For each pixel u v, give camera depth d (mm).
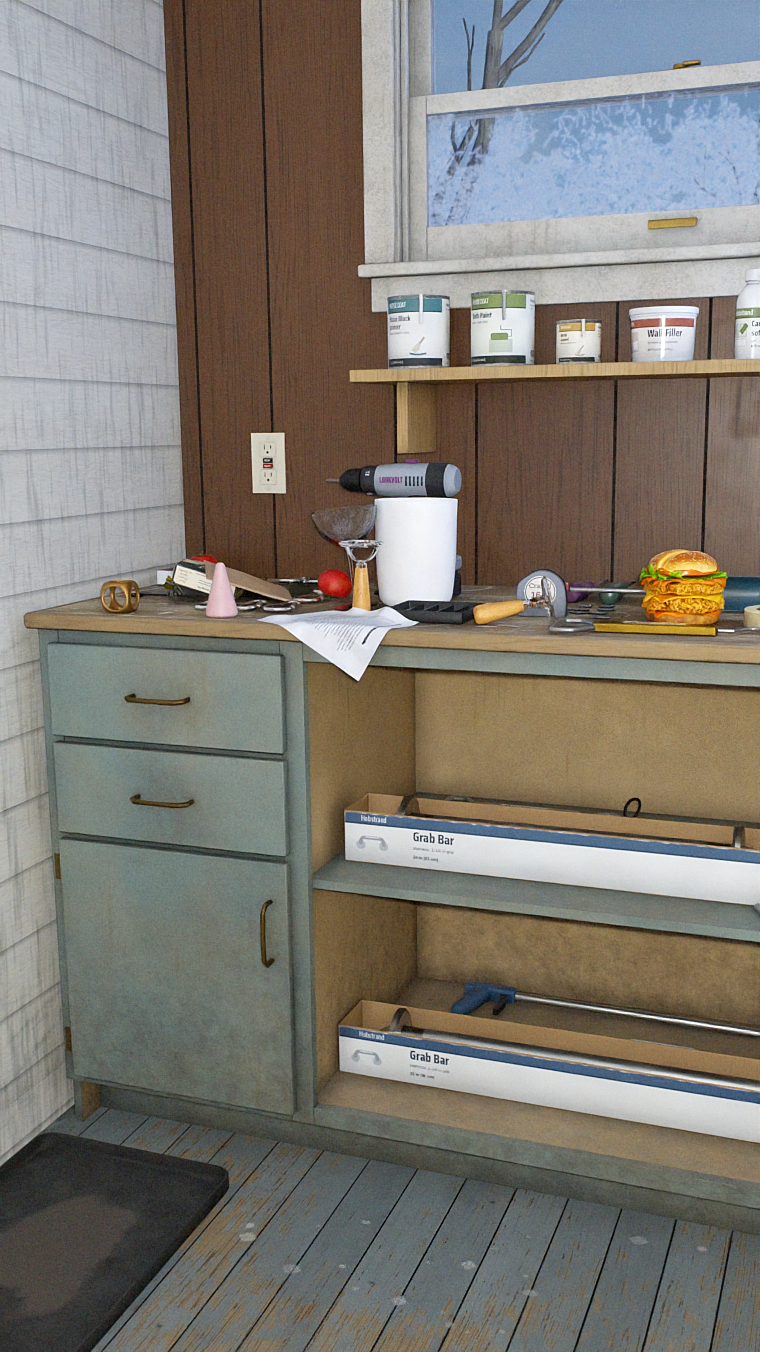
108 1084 2216
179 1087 2140
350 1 2288
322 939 2104
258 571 2554
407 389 2216
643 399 2237
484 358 2168
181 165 2455
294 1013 2060
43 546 2158
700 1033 2319
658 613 1874
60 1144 2190
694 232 2189
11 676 2097
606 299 2217
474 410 2344
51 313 2143
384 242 2331
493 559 2382
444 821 2034
